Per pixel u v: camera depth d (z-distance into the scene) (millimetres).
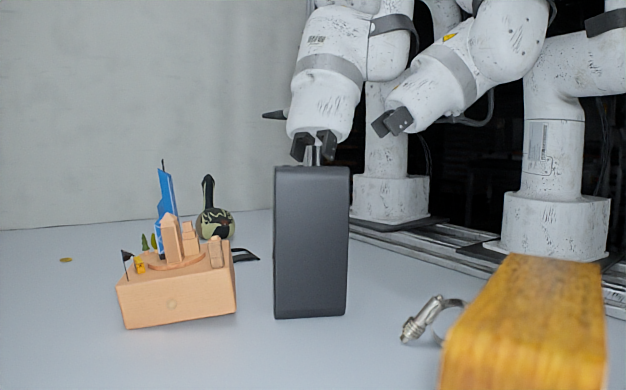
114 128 801
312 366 304
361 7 463
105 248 612
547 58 446
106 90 781
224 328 365
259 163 1009
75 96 747
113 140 802
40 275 466
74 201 767
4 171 682
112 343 319
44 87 710
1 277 444
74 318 358
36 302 384
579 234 439
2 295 390
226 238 712
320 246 379
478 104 6242
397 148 713
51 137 731
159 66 840
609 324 352
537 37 346
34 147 709
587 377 111
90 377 265
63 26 716
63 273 482
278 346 335
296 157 415
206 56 901
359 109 7804
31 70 688
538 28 345
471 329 143
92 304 395
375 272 541
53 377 257
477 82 389
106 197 804
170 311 351
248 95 971
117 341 323
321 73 399
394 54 413
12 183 692
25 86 685
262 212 981
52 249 586
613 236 3343
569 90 440
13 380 243
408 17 418
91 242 643
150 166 855
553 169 457
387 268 558
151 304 347
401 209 704
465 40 380
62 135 742
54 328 332
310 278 381
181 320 355
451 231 689
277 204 367
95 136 779
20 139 691
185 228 397
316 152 1064
